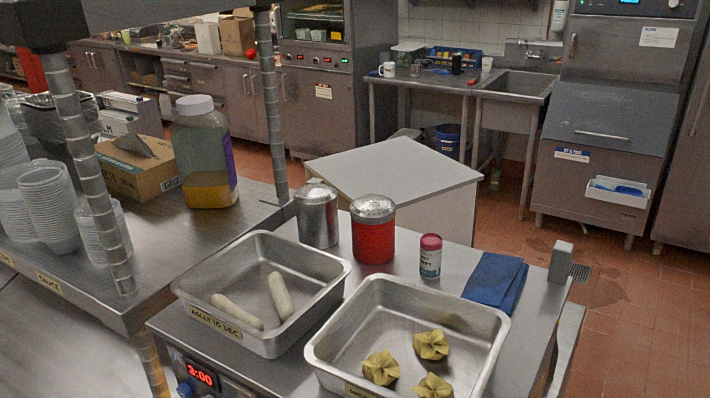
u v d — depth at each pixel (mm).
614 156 2879
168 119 5197
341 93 3761
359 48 3632
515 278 680
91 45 5349
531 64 3596
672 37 2648
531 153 3231
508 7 3566
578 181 3054
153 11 596
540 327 622
